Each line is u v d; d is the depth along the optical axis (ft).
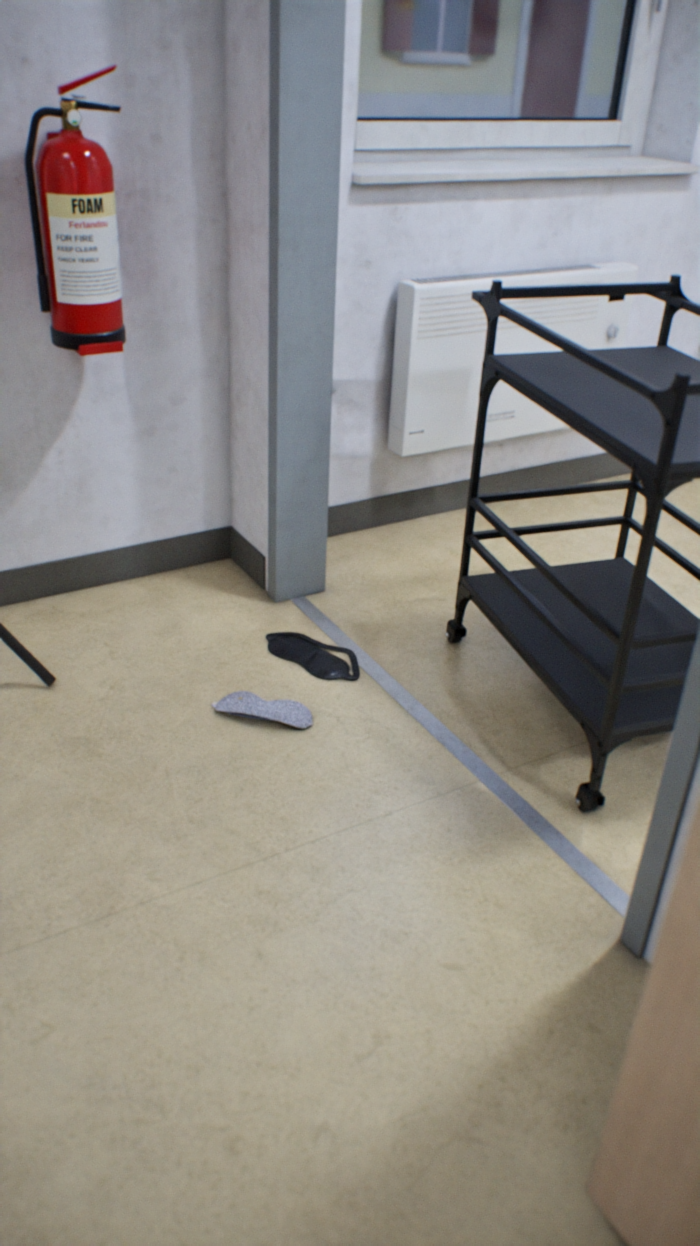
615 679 5.491
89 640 7.460
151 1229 3.845
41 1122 4.199
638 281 9.612
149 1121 4.222
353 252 7.965
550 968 5.002
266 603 8.045
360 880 5.467
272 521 7.742
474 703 6.958
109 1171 4.032
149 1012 4.685
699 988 2.917
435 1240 3.852
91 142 6.243
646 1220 3.410
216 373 7.855
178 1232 3.840
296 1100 4.331
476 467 6.863
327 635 7.659
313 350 7.164
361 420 8.748
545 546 9.154
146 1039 4.561
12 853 5.537
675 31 9.087
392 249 8.127
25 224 6.668
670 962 3.002
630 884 5.523
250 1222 3.882
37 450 7.420
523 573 7.357
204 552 8.542
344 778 6.205
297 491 7.658
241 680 7.086
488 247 8.580
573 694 6.024
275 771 6.237
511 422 9.190
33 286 6.874
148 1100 4.304
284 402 7.242
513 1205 3.980
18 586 7.826
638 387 4.957
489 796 6.114
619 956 5.085
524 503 9.979
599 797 5.880
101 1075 4.396
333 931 5.150
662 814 4.679
